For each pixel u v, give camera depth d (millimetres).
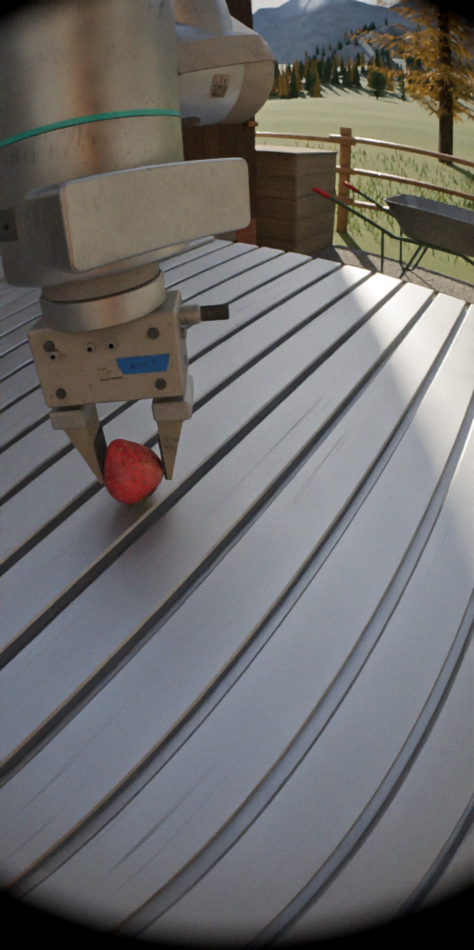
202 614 240
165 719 194
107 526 287
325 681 207
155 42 125
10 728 181
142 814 154
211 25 197
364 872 124
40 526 287
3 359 462
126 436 354
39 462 334
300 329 504
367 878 121
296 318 504
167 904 121
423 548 268
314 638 227
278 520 289
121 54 119
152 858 135
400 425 377
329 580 254
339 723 189
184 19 191
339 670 212
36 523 288
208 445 344
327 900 114
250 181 2174
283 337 476
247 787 166
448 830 133
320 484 312
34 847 131
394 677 205
